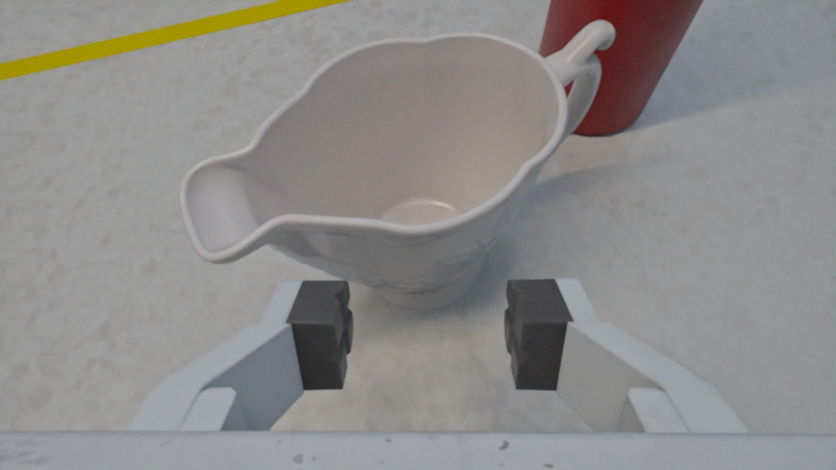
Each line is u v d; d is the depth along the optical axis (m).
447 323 0.182
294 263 0.198
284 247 0.118
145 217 0.213
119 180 0.224
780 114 0.219
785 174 0.204
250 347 0.080
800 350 0.169
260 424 0.086
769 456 0.051
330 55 0.255
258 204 0.130
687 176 0.206
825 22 0.244
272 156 0.128
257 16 0.274
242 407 0.081
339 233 0.113
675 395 0.068
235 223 0.120
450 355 0.176
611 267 0.188
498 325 0.180
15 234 0.213
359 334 0.182
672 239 0.193
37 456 0.053
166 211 0.214
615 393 0.079
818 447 0.052
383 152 0.172
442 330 0.181
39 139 0.239
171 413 0.067
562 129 0.122
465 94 0.158
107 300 0.195
